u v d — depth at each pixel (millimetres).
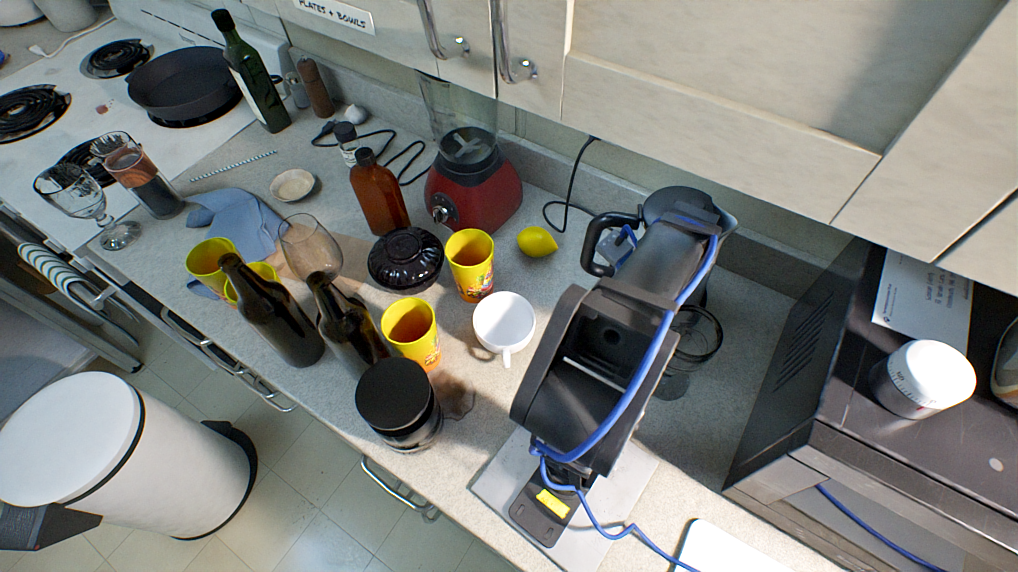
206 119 1255
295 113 1214
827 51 302
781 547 657
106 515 1172
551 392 362
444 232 983
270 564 1472
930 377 440
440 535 1498
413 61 508
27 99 1269
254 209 1009
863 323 540
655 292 392
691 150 399
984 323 535
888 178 329
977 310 544
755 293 878
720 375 795
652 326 348
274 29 1187
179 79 1278
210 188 1078
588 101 421
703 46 342
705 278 750
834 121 329
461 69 477
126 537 1528
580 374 376
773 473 555
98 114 1241
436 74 503
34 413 1131
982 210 311
